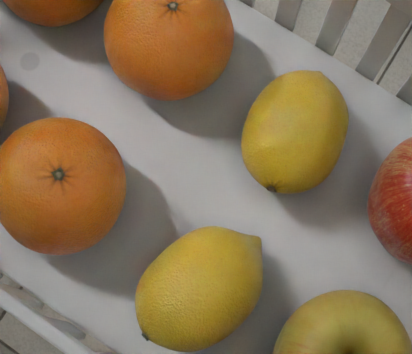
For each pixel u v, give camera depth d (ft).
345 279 1.319
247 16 1.454
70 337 0.960
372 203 1.262
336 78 1.424
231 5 1.460
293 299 1.307
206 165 1.369
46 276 1.306
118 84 1.408
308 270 1.322
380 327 1.090
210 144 1.381
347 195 1.361
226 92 1.409
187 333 1.126
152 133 1.383
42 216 1.121
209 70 1.252
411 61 3.835
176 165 1.368
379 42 1.287
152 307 1.136
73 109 1.392
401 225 1.171
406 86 1.368
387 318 1.103
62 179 1.121
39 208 1.117
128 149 1.374
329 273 1.322
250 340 1.286
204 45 1.216
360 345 1.100
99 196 1.148
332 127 1.226
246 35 1.443
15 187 1.120
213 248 1.163
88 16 1.445
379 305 1.121
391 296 1.313
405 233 1.171
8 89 1.400
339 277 1.320
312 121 1.204
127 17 1.211
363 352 1.104
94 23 1.442
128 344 1.278
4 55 1.419
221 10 1.247
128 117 1.391
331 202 1.357
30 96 1.397
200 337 1.134
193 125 1.390
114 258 1.319
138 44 1.208
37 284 1.302
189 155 1.374
